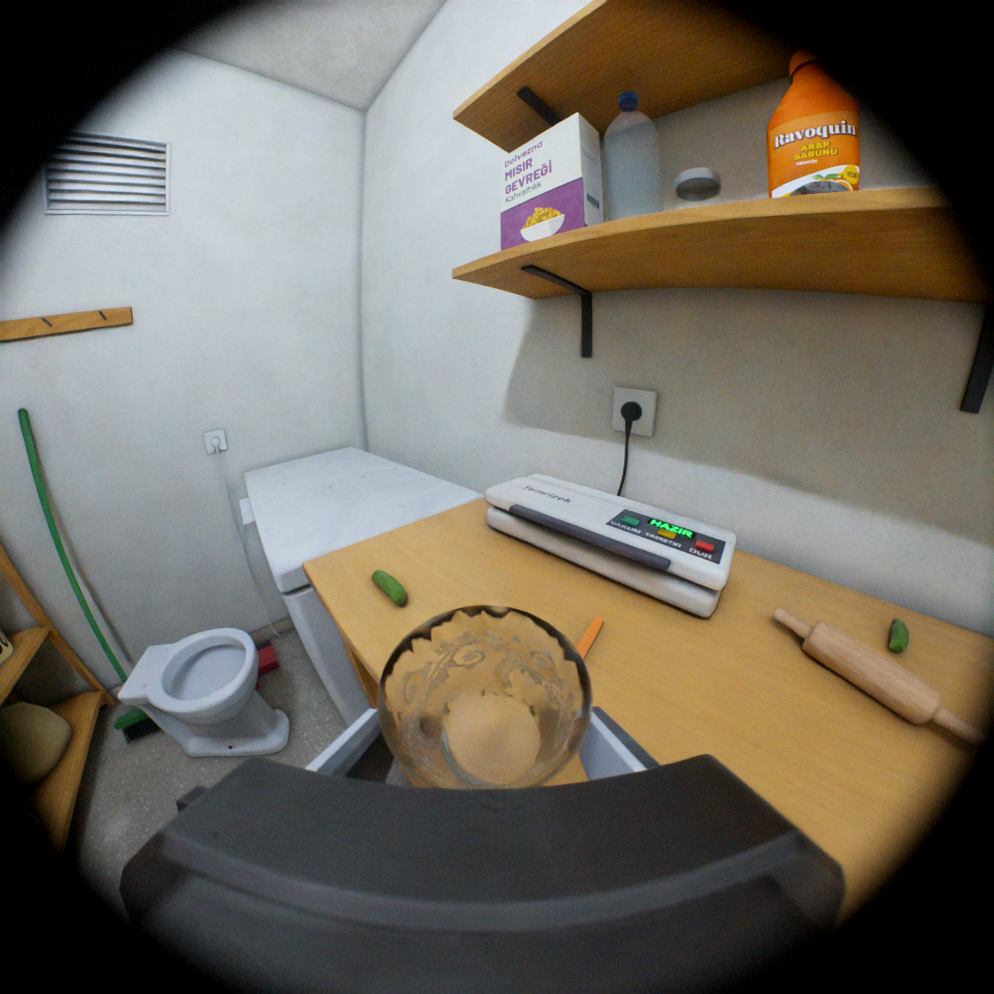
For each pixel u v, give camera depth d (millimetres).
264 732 763
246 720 724
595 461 653
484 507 637
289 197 814
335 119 757
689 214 208
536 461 771
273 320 988
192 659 745
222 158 586
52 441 520
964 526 178
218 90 454
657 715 209
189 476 921
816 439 325
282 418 1152
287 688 1049
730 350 389
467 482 987
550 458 738
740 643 264
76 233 393
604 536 376
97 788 443
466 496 776
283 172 749
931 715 103
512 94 286
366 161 908
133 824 408
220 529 1059
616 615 336
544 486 528
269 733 780
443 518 590
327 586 388
